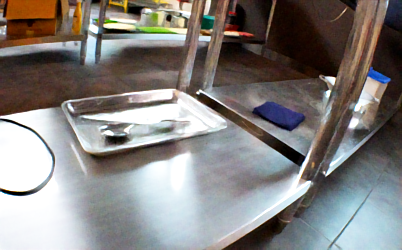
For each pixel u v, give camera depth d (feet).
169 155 1.997
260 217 1.610
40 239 1.100
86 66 5.313
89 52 6.247
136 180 1.680
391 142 4.989
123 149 1.848
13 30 4.335
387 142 4.931
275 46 9.374
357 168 3.686
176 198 1.610
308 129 2.921
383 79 4.669
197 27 2.726
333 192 3.045
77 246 1.138
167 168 1.855
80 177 1.579
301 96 3.990
